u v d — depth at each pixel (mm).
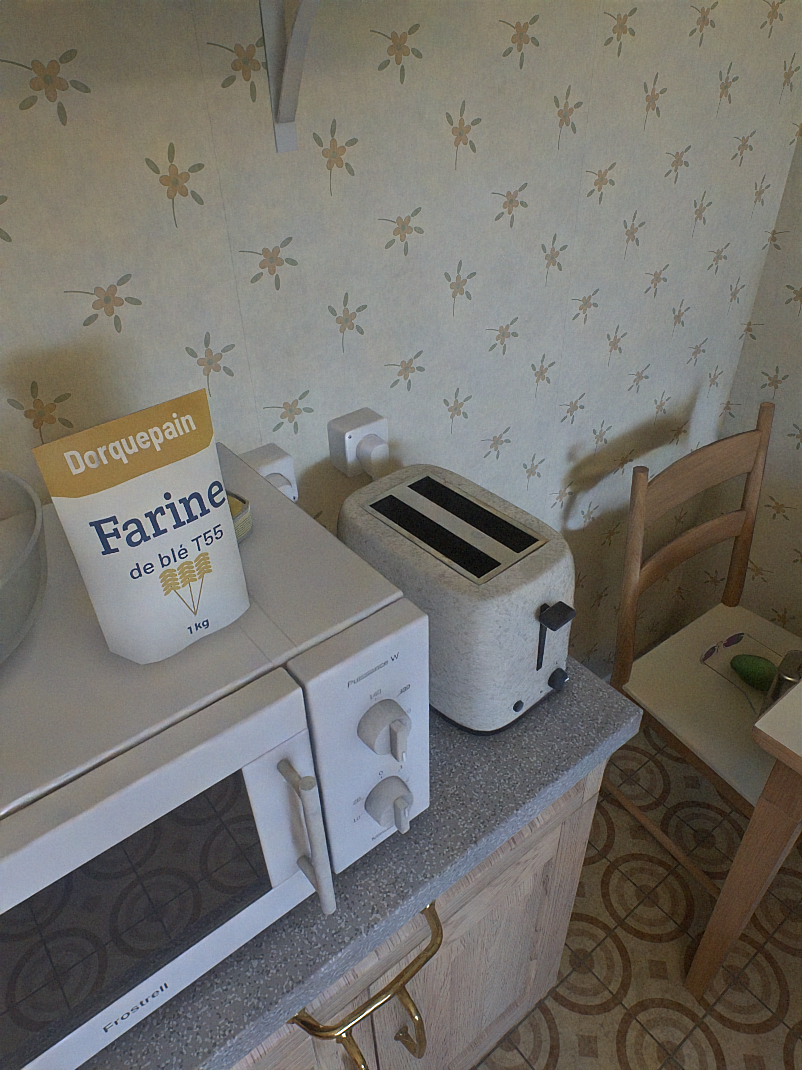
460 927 862
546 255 1036
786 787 974
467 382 1055
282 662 530
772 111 1211
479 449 1142
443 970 905
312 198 775
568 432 1273
